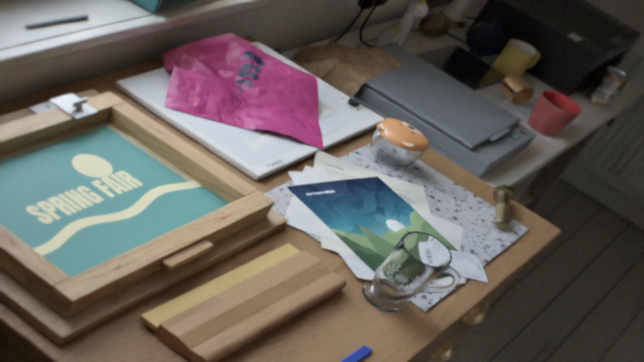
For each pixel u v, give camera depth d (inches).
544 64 120.63
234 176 70.87
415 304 70.31
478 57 120.20
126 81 78.52
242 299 62.76
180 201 68.50
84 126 71.26
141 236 64.12
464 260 76.79
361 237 74.17
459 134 96.47
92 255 61.01
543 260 147.66
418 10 107.84
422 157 87.42
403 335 67.36
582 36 120.81
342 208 76.27
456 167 88.23
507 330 130.47
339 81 98.66
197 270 64.42
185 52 83.40
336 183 78.69
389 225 76.77
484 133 98.61
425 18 118.25
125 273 58.94
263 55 85.49
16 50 69.27
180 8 83.47
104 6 78.85
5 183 63.22
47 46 71.15
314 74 98.49
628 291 149.31
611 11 158.48
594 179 167.75
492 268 77.70
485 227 81.82
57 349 55.22
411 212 79.33
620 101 126.37
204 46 84.00
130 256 60.28
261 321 61.95
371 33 114.26
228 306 61.78
